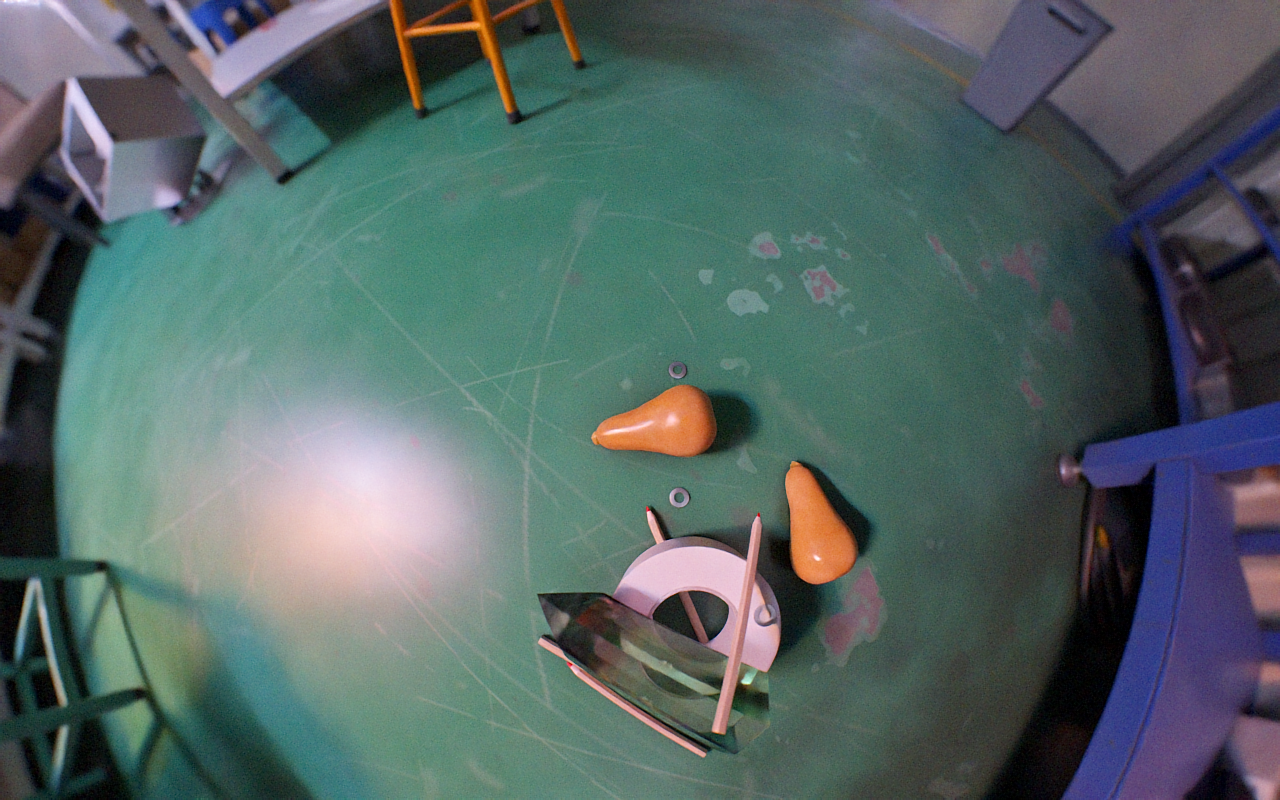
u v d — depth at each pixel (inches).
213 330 14.41
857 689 10.31
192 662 8.09
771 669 10.70
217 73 15.27
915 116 23.83
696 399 11.27
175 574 9.50
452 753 9.02
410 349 14.24
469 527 12.04
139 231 19.16
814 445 13.46
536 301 15.12
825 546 10.02
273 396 13.23
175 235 17.99
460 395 13.65
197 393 12.99
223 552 10.45
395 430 13.06
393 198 17.50
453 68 23.77
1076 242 20.62
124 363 13.31
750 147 19.38
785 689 10.42
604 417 13.57
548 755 9.35
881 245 17.21
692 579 9.69
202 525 10.68
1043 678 9.58
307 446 12.57
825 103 22.52
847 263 16.55
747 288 15.67
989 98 24.56
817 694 10.31
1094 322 17.25
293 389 13.41
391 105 21.83
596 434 12.61
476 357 14.20
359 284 15.39
